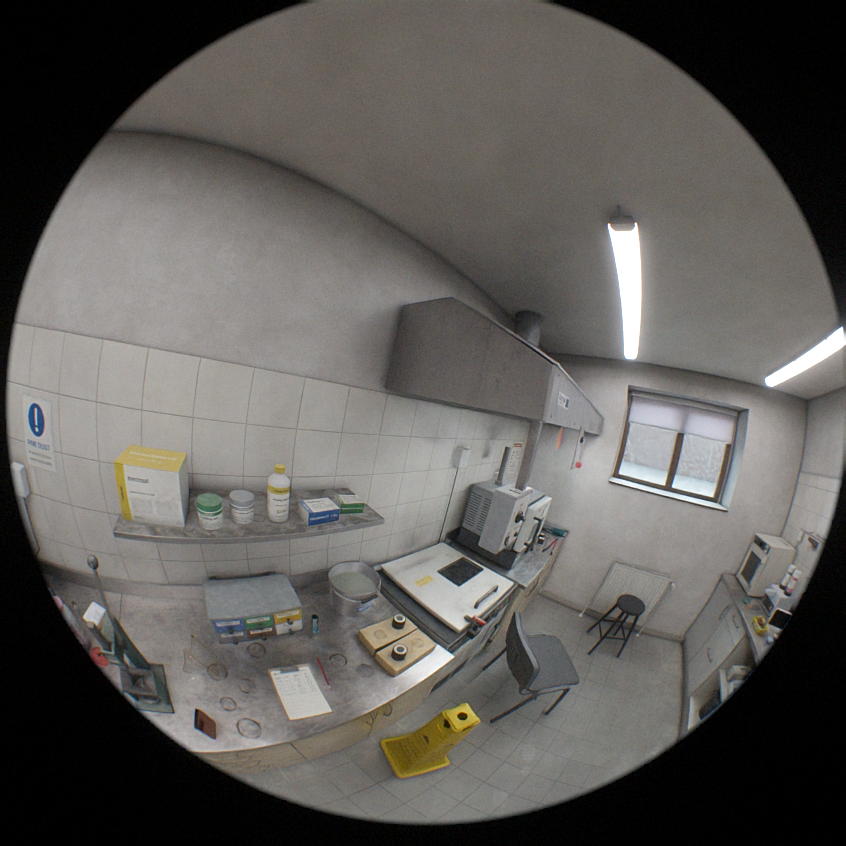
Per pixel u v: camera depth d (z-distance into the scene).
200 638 0.372
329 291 0.877
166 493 0.382
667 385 1.643
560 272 1.066
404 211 0.886
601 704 0.557
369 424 1.115
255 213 0.585
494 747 0.427
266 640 0.539
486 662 1.226
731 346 0.790
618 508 1.828
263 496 0.760
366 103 0.336
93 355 0.273
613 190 0.453
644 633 1.161
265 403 0.776
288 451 0.862
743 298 0.434
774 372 0.561
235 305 0.640
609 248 0.738
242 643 0.467
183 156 0.271
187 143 0.247
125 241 0.262
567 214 0.661
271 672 0.403
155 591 0.394
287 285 0.755
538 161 0.472
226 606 0.497
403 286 1.120
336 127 0.422
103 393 0.322
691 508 1.292
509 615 1.289
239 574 0.714
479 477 1.912
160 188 0.276
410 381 1.023
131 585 0.308
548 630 1.556
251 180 0.518
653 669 0.659
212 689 0.202
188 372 0.560
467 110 0.346
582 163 0.411
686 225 0.388
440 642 0.788
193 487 0.596
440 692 0.925
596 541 1.901
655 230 0.507
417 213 0.890
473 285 1.488
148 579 0.390
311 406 0.907
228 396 0.675
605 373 2.109
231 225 0.541
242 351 0.693
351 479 1.088
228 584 0.600
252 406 0.742
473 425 1.713
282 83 0.193
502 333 0.755
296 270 0.764
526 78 0.194
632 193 0.421
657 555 1.416
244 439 0.733
